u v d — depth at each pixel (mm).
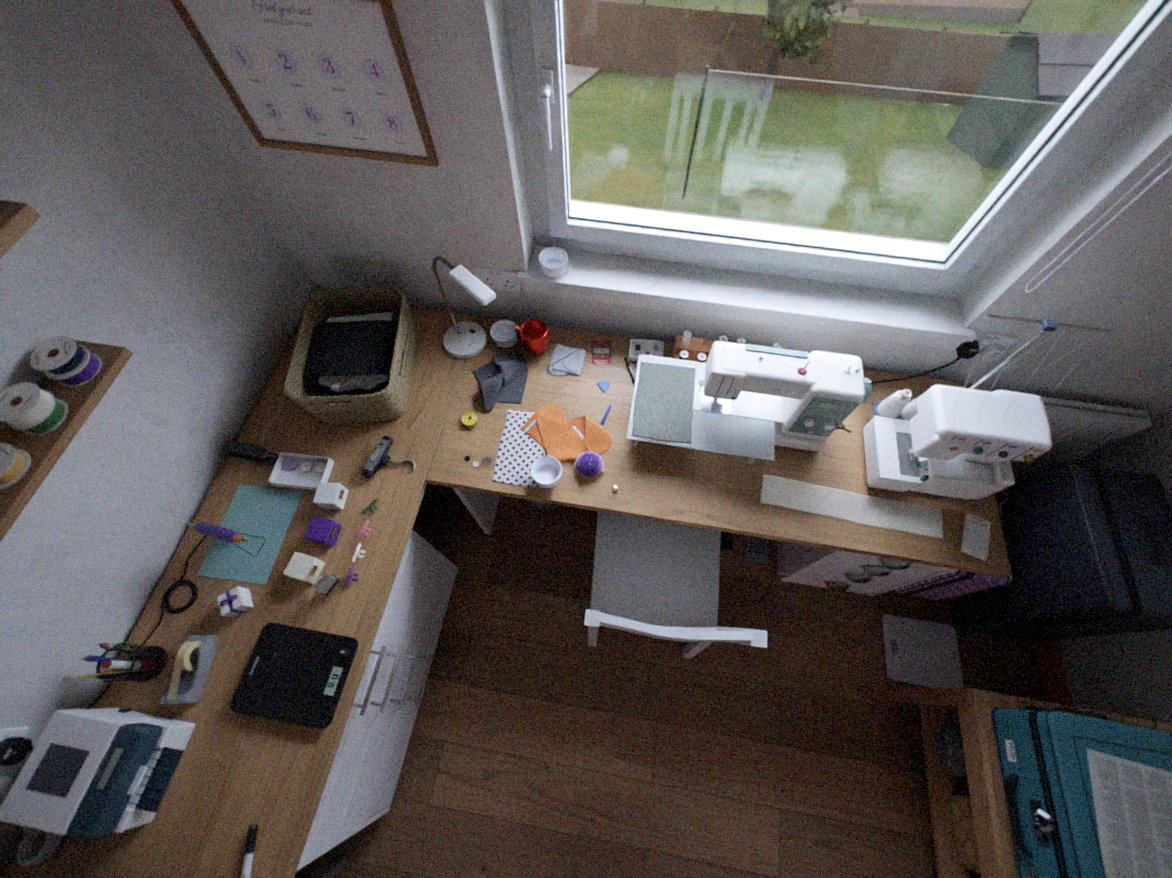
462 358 1612
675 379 1476
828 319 1442
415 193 1325
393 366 1394
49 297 983
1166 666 1489
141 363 1184
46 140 941
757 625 1960
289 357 1612
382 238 1493
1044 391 1607
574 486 1417
